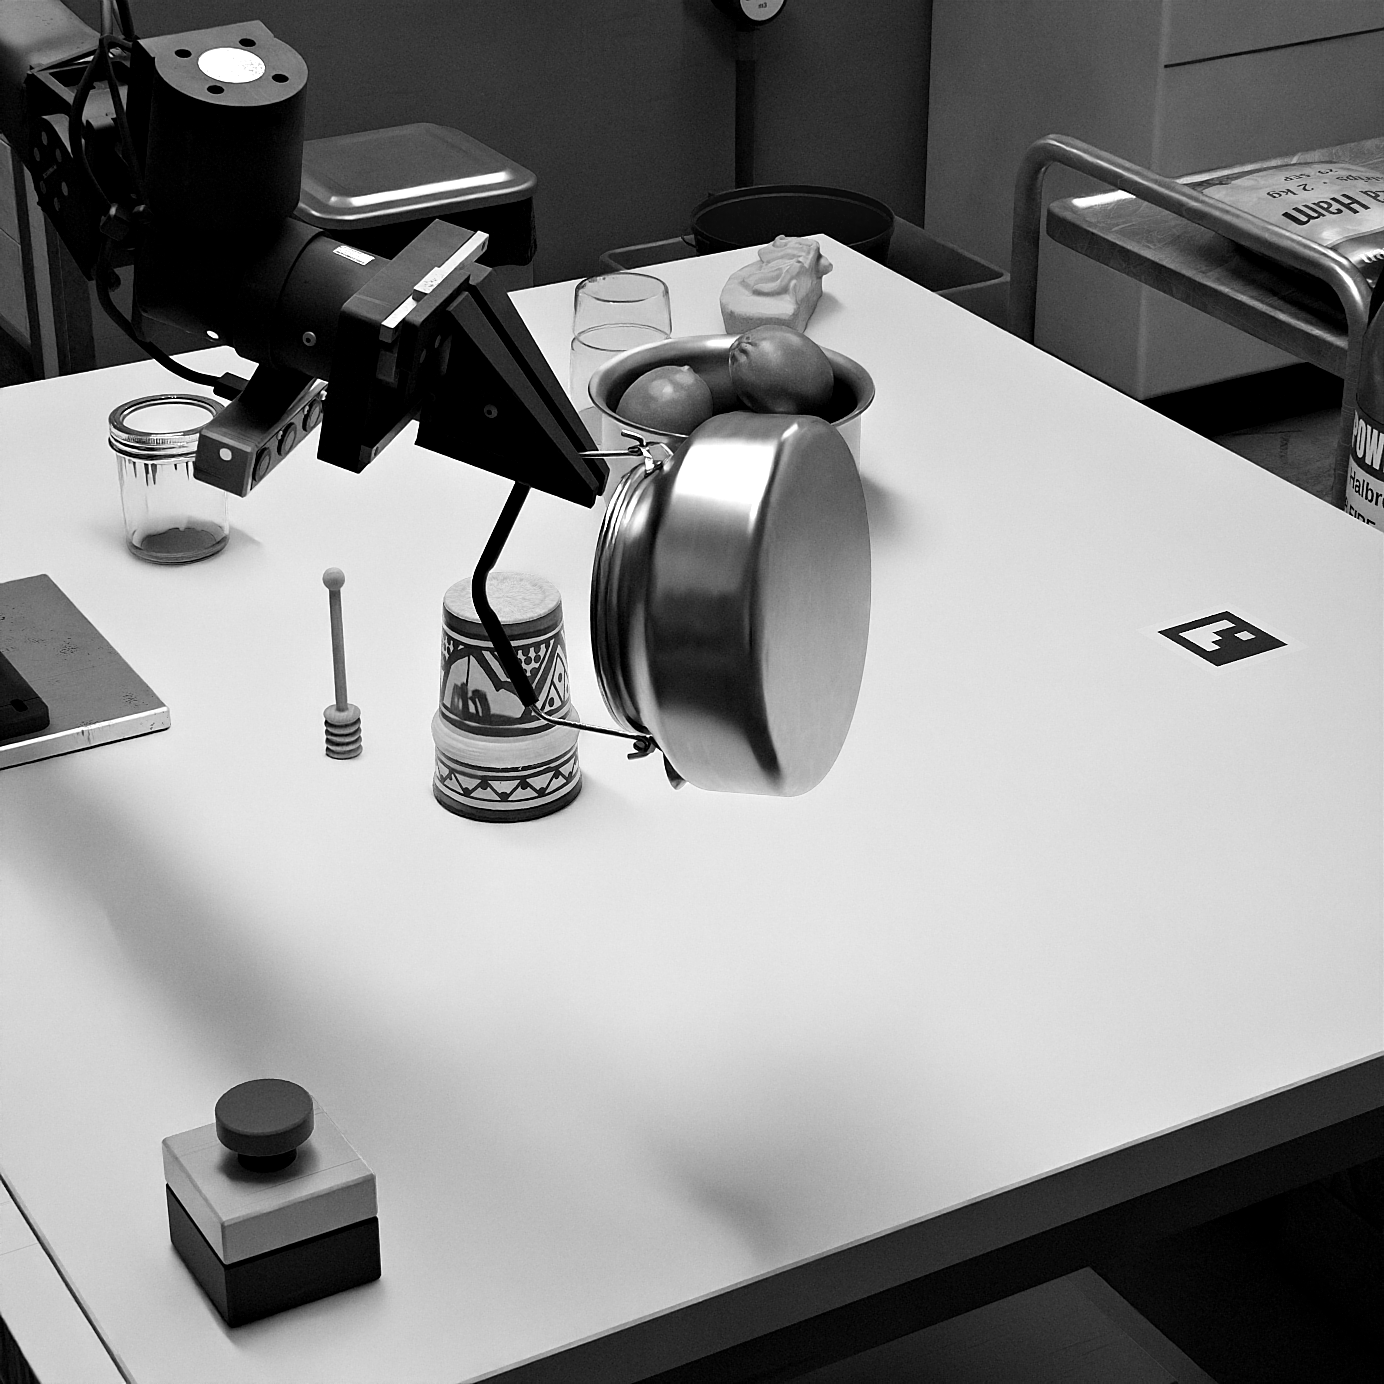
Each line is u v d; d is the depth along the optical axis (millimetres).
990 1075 1418
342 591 1880
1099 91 4238
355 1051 1435
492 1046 1439
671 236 4523
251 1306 1255
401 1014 1463
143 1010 1466
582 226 4439
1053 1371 2041
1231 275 2666
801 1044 1441
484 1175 1349
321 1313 1264
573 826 1623
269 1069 1422
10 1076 1417
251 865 1587
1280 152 4273
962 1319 2089
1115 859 1593
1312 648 1812
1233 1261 2765
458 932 1529
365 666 1790
